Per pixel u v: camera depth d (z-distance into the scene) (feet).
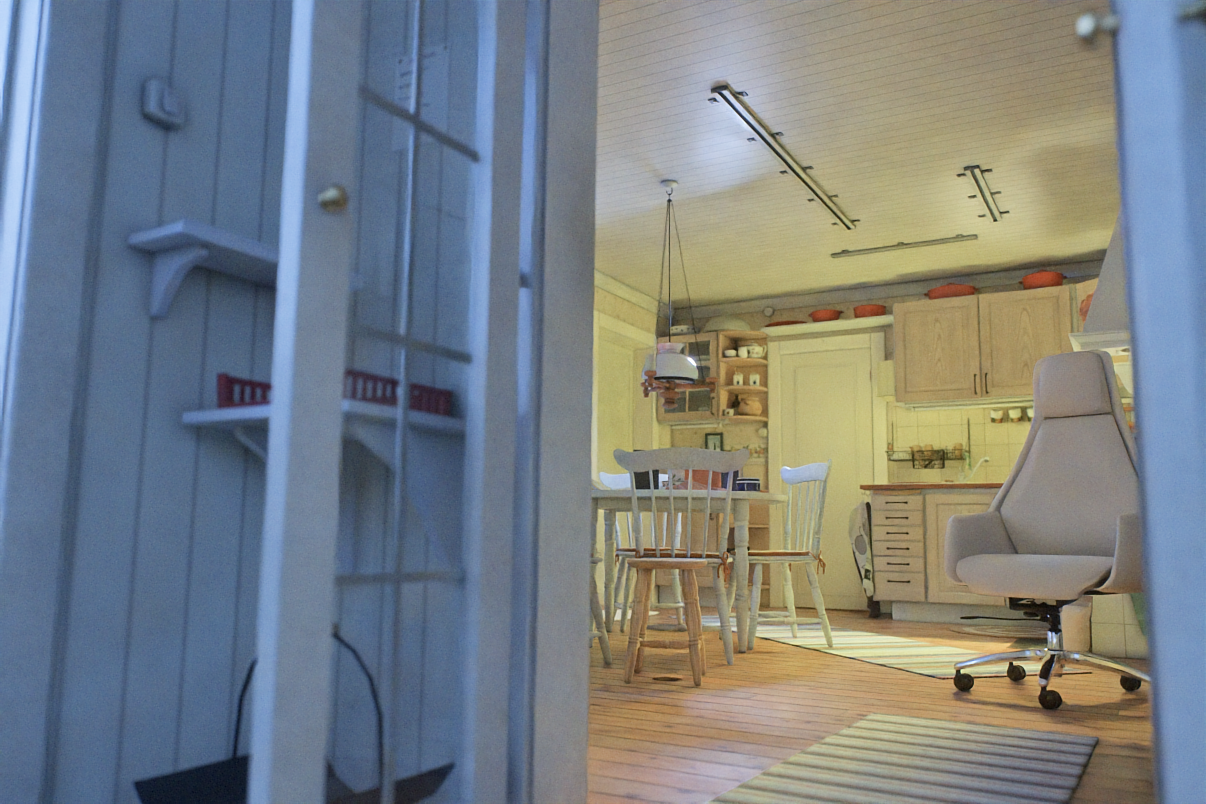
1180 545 2.415
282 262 4.219
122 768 5.194
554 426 5.849
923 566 20.379
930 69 12.608
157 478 5.471
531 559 5.601
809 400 24.172
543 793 5.535
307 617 4.107
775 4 11.115
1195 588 2.389
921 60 12.373
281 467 4.068
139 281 5.438
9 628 4.653
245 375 6.050
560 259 6.015
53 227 4.949
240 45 6.153
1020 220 18.529
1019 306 20.900
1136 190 2.562
